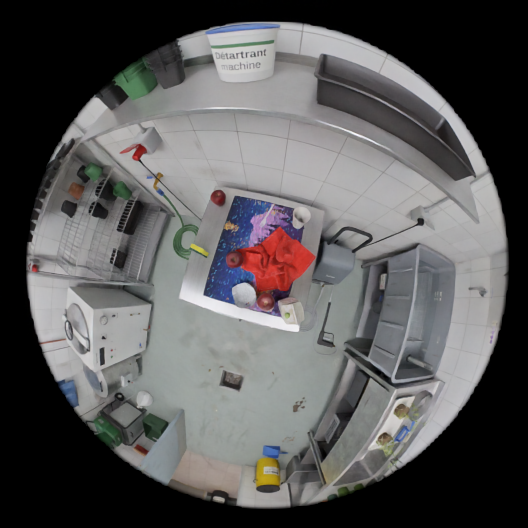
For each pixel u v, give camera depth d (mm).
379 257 1415
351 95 141
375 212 786
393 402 635
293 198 934
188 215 1714
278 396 1466
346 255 1099
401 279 965
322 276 1236
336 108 177
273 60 160
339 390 1291
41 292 482
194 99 185
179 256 1648
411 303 803
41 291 482
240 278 781
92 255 1077
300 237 811
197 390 1459
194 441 1319
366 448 579
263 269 740
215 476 1176
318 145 505
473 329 518
